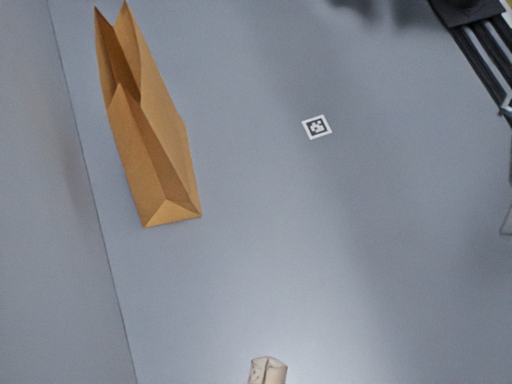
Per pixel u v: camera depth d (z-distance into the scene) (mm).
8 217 561
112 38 871
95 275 871
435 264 992
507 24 1198
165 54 1221
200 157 1104
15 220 579
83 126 1146
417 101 1145
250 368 896
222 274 997
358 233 1023
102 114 1157
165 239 1030
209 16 1264
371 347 933
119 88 777
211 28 1248
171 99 1062
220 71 1195
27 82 837
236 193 1067
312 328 950
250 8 1270
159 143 838
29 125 765
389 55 1199
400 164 1082
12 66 778
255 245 1019
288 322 956
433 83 1163
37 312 555
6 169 604
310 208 1048
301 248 1014
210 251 1017
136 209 1059
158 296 984
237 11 1268
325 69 1188
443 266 990
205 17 1263
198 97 1168
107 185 1084
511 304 956
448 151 1091
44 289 600
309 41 1223
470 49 1172
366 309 961
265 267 1000
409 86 1162
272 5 1272
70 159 972
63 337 612
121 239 1033
